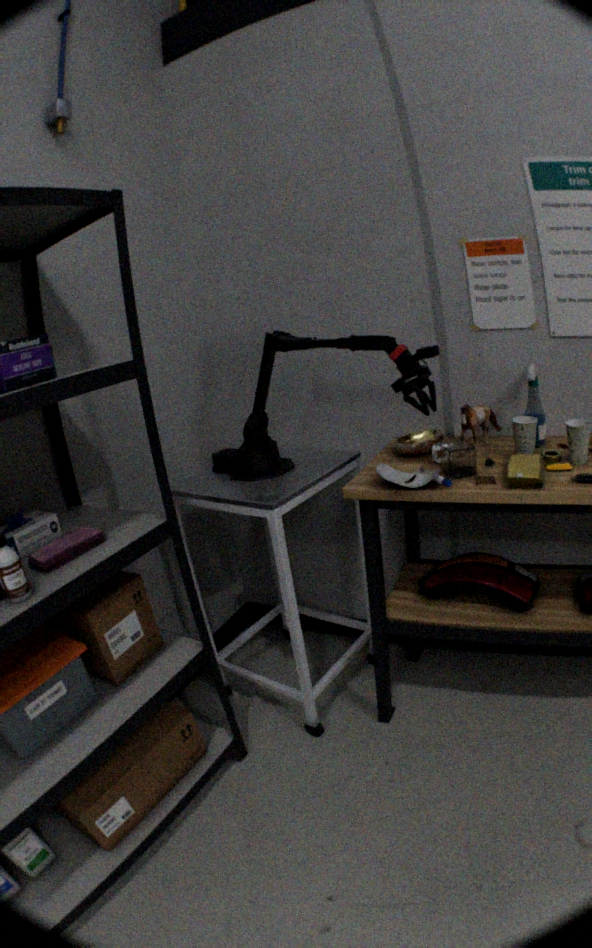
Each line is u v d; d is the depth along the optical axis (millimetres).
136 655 1224
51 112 1111
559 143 1098
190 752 1286
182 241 1839
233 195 1672
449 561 1526
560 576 1439
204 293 1872
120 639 1176
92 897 768
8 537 1028
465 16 1020
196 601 1278
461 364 1516
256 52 1397
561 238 1217
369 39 1210
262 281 1742
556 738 1246
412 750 1381
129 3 1272
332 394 1764
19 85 989
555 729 1286
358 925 763
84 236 1397
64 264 1340
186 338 1909
